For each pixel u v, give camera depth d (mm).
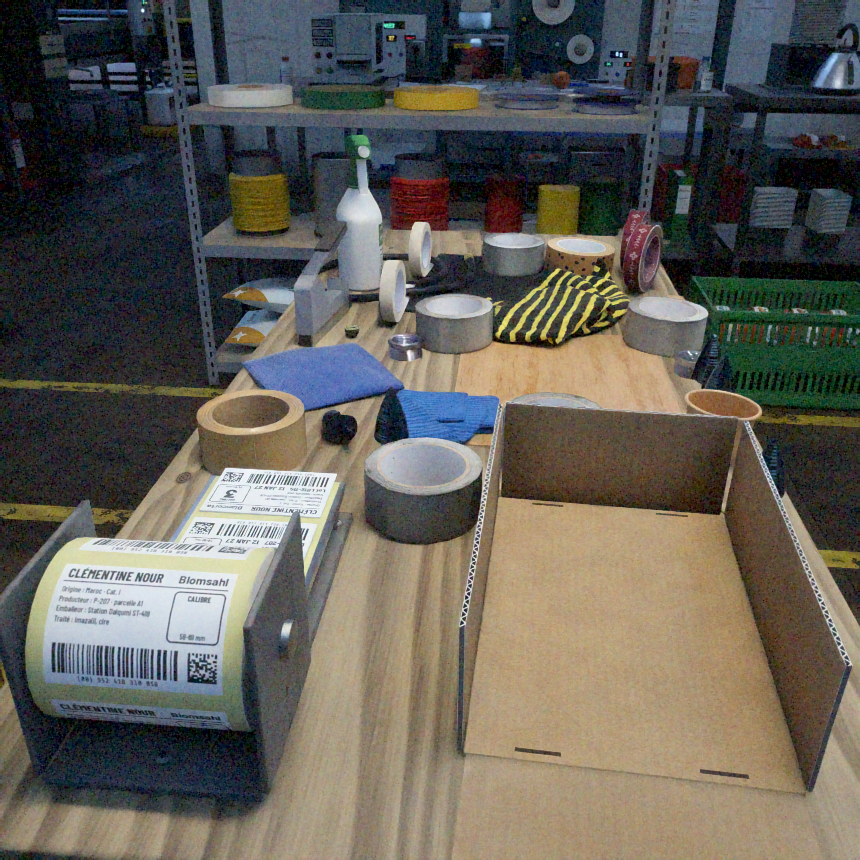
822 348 2836
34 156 7494
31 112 10353
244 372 1042
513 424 743
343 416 866
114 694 457
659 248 1343
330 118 2617
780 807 479
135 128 9147
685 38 6058
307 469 828
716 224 4524
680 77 3930
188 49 10224
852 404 2908
